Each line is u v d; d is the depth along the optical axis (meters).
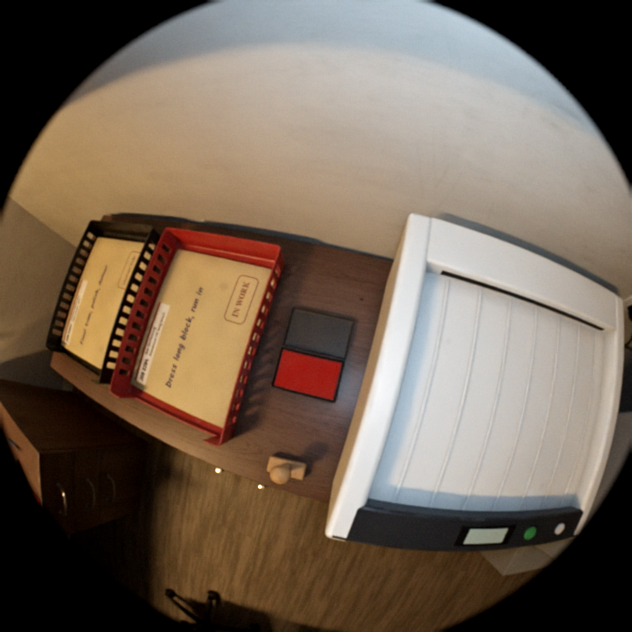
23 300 0.886
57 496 0.566
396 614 0.900
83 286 0.592
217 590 0.995
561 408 0.285
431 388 0.310
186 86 0.254
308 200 0.468
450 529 0.241
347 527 0.252
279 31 0.175
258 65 0.222
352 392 0.510
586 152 0.175
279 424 0.505
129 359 0.554
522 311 0.321
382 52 0.182
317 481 0.475
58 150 0.372
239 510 1.125
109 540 1.068
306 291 0.559
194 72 0.231
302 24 0.164
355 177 0.382
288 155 0.369
